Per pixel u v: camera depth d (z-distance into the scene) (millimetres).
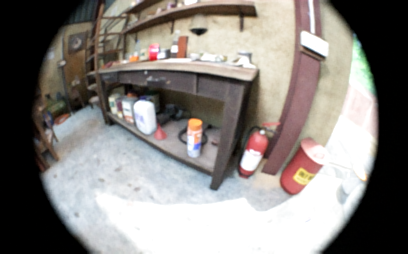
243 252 361
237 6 499
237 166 1019
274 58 705
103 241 238
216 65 403
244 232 496
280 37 597
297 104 597
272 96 843
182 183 835
